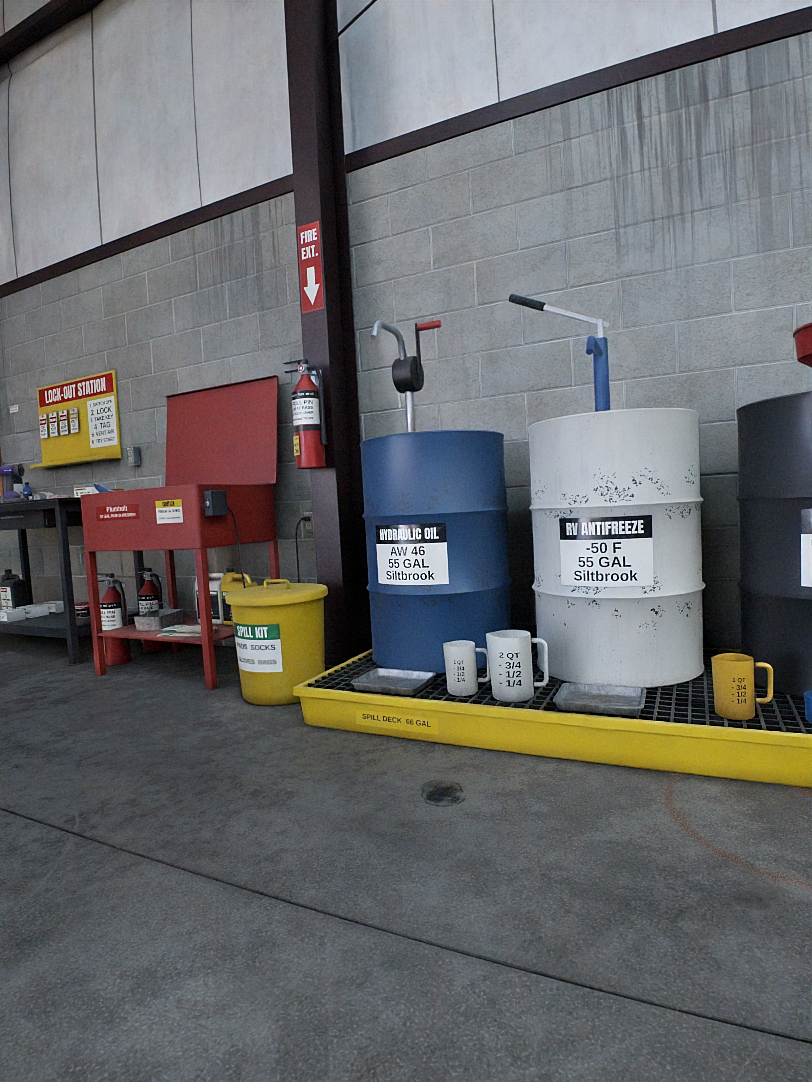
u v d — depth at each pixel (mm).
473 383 2689
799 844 1229
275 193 3053
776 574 1753
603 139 2361
